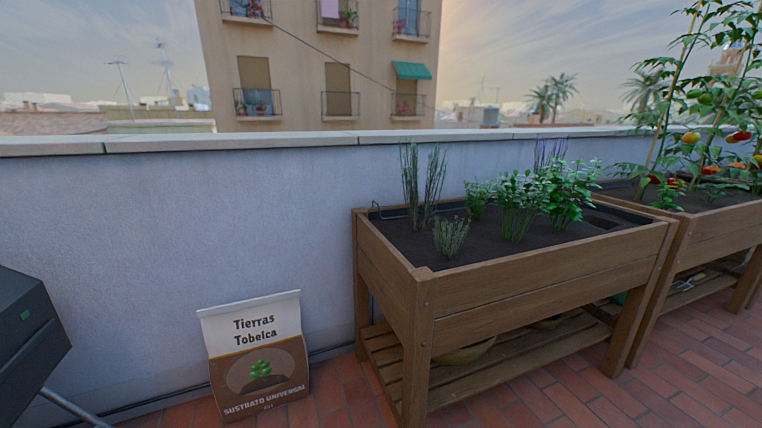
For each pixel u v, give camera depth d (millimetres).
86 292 951
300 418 1149
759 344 1541
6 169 788
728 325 1678
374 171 1203
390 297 882
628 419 1156
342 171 1150
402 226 1135
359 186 1199
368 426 1122
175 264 1026
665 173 1960
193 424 1124
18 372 656
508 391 1268
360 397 1236
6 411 618
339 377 1328
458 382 1068
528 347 1231
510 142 1430
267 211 1089
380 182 1230
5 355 631
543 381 1317
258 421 1137
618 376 1345
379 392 1258
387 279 889
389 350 1209
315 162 1098
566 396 1248
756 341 1561
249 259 1122
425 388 818
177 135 1043
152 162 906
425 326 735
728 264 1929
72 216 874
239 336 1039
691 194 1628
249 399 1117
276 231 1127
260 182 1047
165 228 978
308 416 1157
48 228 862
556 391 1270
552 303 938
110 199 896
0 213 811
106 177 875
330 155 1112
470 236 1053
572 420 1151
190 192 972
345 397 1235
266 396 1142
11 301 664
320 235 1203
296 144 1025
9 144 756
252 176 1030
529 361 1161
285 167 1063
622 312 1253
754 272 1675
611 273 1022
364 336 1283
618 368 1312
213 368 1019
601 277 1004
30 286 720
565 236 1058
